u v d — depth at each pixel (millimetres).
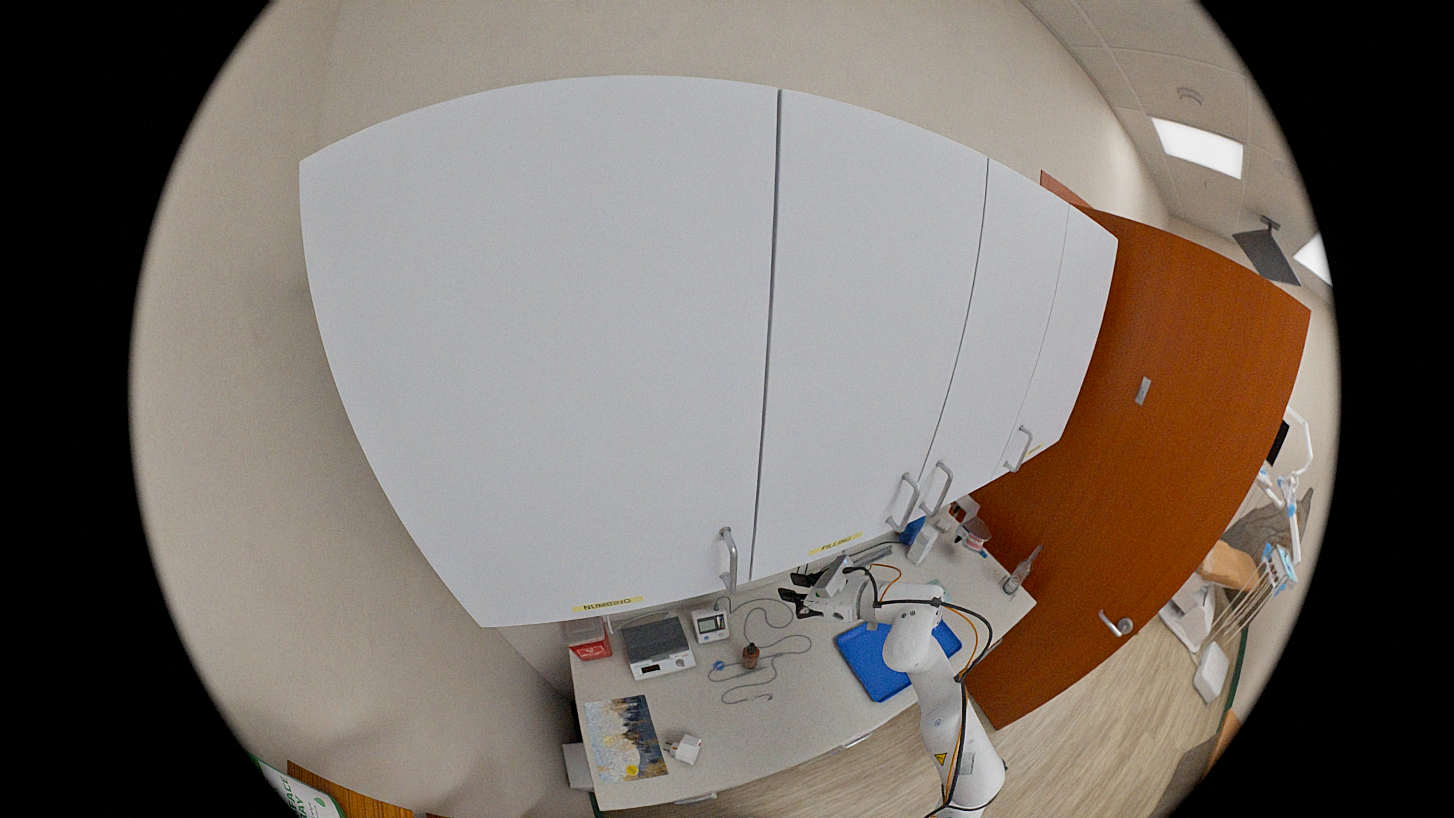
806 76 504
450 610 630
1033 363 574
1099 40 397
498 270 241
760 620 979
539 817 446
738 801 915
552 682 1087
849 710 708
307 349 317
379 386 233
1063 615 857
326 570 278
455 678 517
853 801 870
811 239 320
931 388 475
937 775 895
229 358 142
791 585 1092
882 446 490
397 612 426
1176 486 508
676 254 288
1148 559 566
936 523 1297
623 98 214
